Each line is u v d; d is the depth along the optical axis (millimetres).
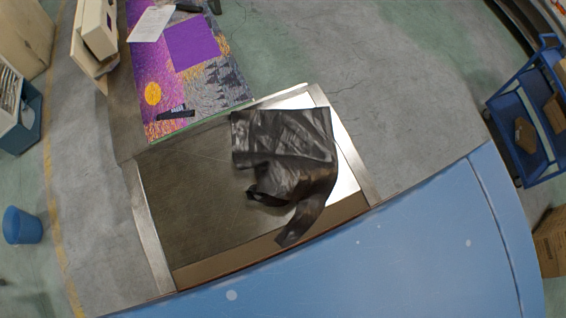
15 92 1400
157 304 248
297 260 264
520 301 226
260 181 659
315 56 1833
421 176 1542
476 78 1809
